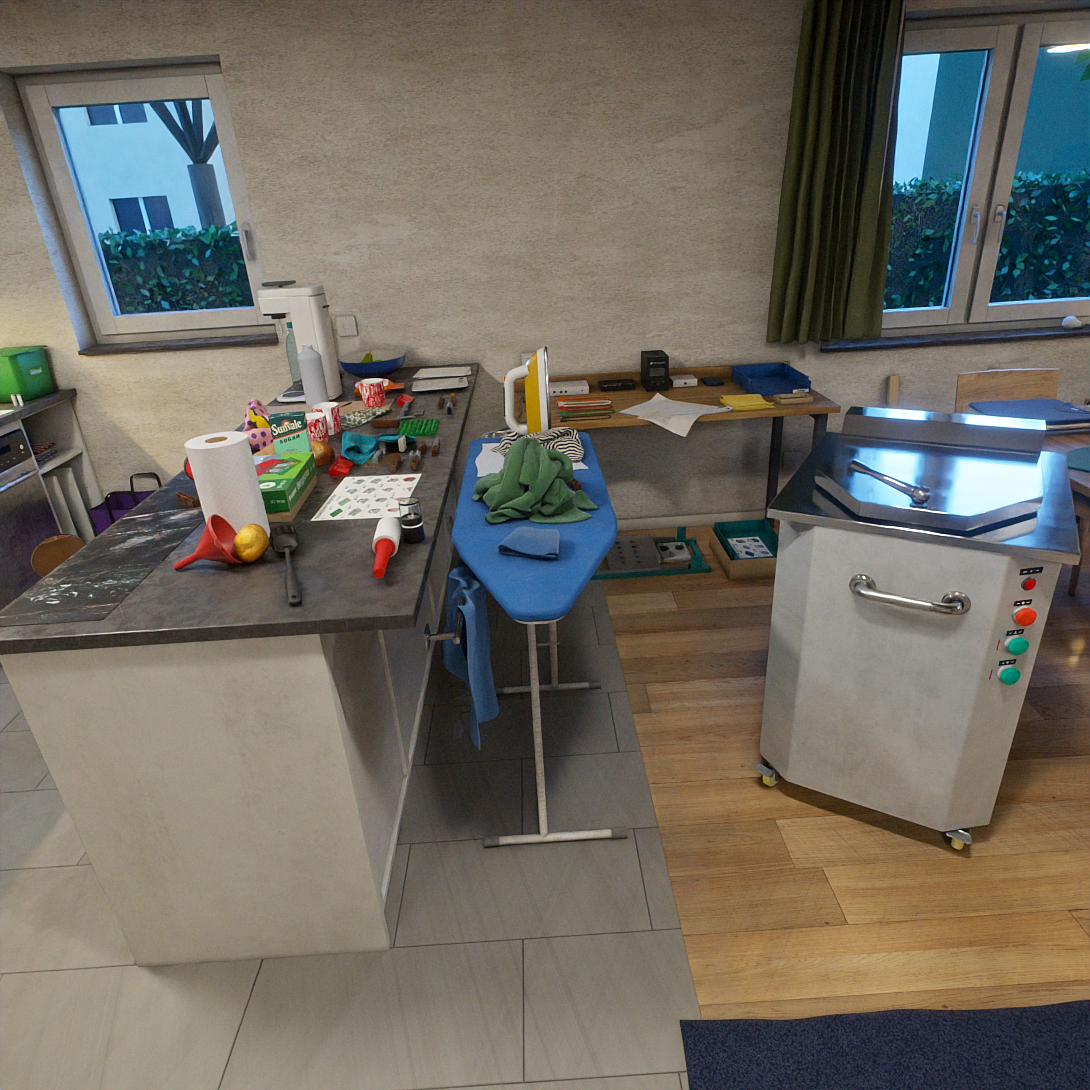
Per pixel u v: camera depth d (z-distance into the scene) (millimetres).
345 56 2828
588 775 2135
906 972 1546
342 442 2135
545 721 2371
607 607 3018
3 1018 1568
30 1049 1504
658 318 3286
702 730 2286
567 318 3274
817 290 3119
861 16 2737
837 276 3103
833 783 1872
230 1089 1413
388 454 2121
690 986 1545
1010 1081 1340
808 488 1764
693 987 1543
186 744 1393
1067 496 1630
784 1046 1416
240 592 1373
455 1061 1435
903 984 1523
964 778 1696
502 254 3151
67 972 1658
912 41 2974
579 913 1720
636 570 3234
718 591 3089
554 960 1616
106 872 1530
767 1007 1496
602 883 1792
